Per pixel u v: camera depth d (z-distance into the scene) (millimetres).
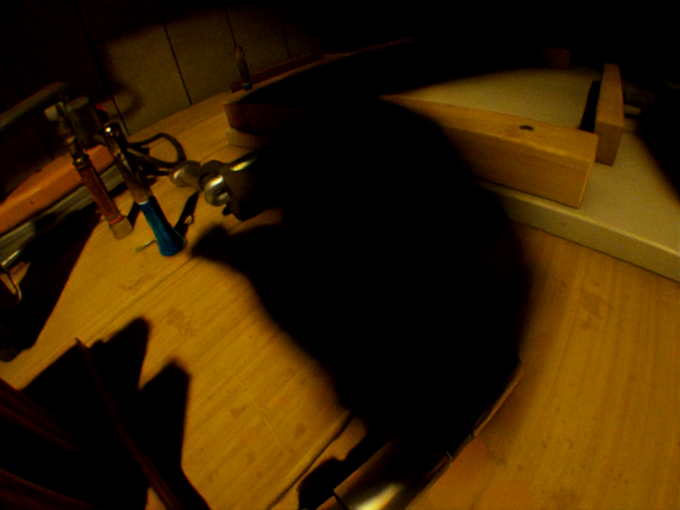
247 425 114
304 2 661
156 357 143
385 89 348
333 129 235
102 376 130
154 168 333
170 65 509
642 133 208
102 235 242
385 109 208
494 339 126
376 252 144
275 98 275
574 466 82
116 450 92
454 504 83
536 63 388
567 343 116
